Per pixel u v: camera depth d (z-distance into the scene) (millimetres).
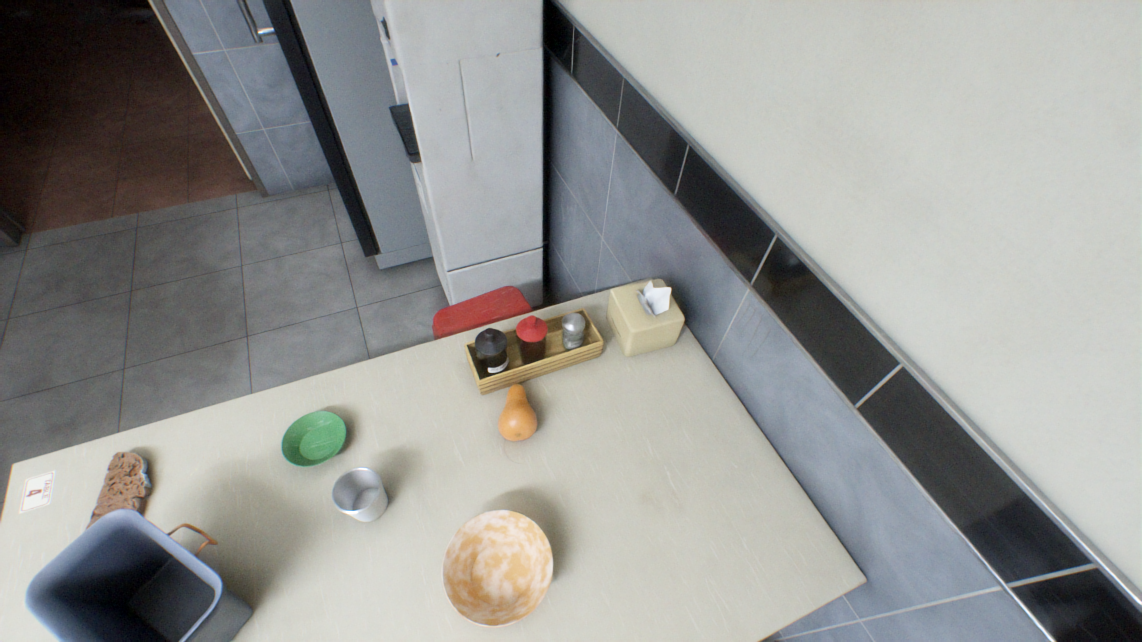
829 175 628
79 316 1887
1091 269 418
